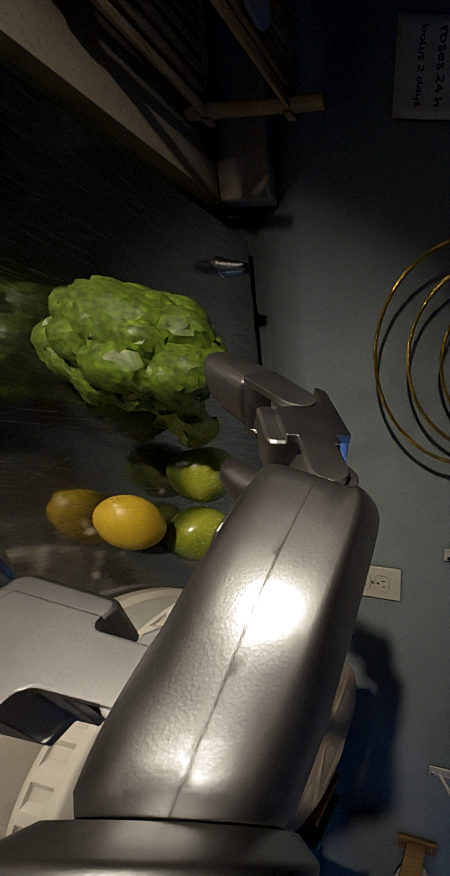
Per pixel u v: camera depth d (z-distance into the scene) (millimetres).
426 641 650
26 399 279
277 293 517
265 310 527
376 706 723
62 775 213
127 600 356
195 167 437
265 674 61
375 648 679
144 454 376
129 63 355
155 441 386
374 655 684
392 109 423
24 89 259
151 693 56
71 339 253
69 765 215
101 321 252
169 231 374
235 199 472
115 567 360
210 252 426
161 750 53
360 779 800
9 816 280
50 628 70
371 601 648
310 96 383
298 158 461
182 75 408
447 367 501
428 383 513
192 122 426
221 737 56
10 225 260
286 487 84
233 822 56
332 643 71
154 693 56
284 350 540
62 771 215
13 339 268
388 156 441
